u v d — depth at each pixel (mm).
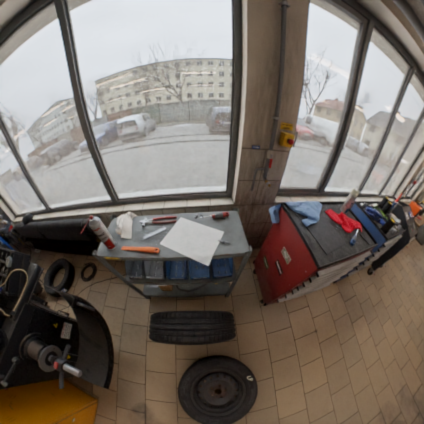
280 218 841
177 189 1344
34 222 1037
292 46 340
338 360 548
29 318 317
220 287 1221
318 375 519
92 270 1436
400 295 669
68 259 1511
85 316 686
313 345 760
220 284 1243
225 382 589
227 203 1160
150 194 1301
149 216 854
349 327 748
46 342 340
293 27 252
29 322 306
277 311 1102
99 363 531
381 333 510
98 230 560
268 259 1021
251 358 807
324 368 547
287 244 762
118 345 857
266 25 278
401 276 840
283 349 814
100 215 1153
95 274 1394
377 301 797
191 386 566
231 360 718
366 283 1033
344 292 1062
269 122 702
